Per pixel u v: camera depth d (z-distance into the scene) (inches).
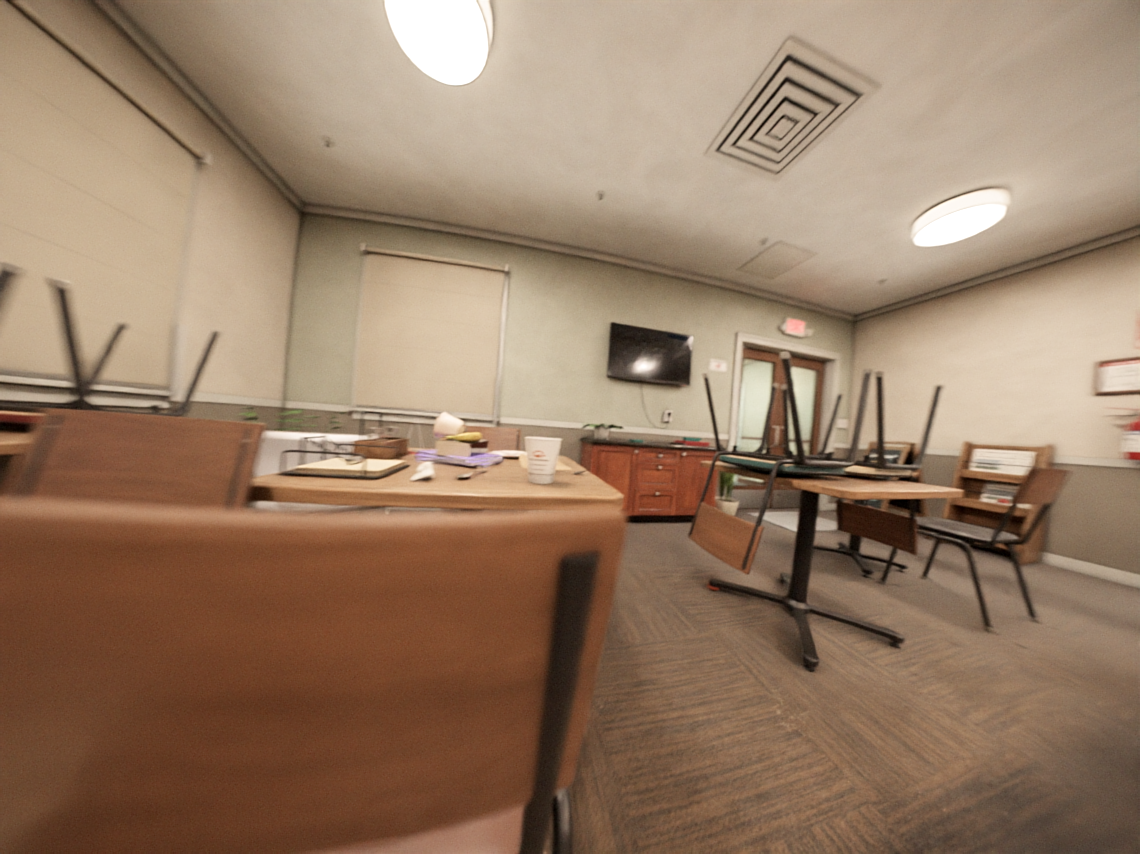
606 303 107.82
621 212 84.17
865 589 59.52
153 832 3.20
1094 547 65.59
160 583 2.29
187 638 2.49
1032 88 40.73
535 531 3.31
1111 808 21.23
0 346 31.96
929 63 39.68
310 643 2.83
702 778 23.85
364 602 2.86
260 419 78.45
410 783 3.94
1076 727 27.29
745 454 49.19
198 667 2.60
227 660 2.66
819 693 33.10
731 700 32.37
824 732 27.97
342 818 3.83
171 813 3.15
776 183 67.92
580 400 107.04
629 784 23.31
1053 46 36.48
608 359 105.30
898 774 23.29
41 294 34.68
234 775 3.13
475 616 3.33
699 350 116.73
